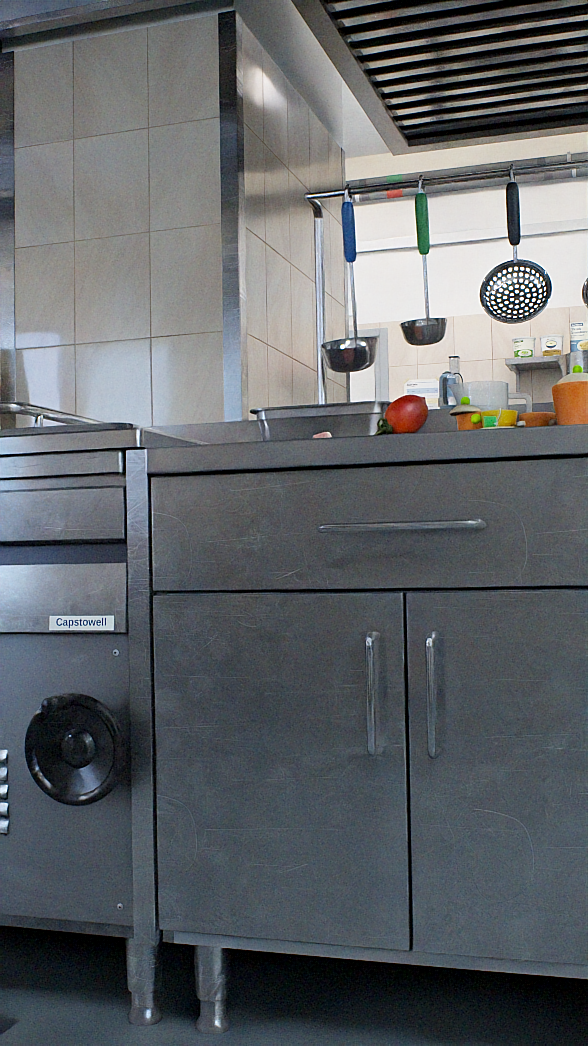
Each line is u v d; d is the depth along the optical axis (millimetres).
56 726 1711
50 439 1760
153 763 1713
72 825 1767
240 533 1670
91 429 1789
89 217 2925
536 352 6299
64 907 1768
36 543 1785
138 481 1725
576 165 2286
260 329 2934
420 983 1932
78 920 1760
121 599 1725
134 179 2888
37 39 2991
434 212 6499
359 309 6623
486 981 1934
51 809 1779
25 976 1997
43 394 2954
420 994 1882
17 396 2978
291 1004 1850
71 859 1766
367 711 1561
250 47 2918
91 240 2921
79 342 2925
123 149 2900
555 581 1529
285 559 1648
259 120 2971
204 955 1736
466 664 1564
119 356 2889
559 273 6274
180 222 2845
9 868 1800
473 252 6424
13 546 1819
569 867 1514
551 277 6287
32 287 2972
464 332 6426
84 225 2929
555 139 6296
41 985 1952
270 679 1651
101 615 1733
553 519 1532
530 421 1698
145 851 1708
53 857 1776
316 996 1883
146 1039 1719
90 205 2925
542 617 1534
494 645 1553
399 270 6555
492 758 1550
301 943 1652
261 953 2101
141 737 1714
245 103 2870
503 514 1553
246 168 2864
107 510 1739
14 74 3006
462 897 1558
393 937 1586
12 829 1799
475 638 1561
